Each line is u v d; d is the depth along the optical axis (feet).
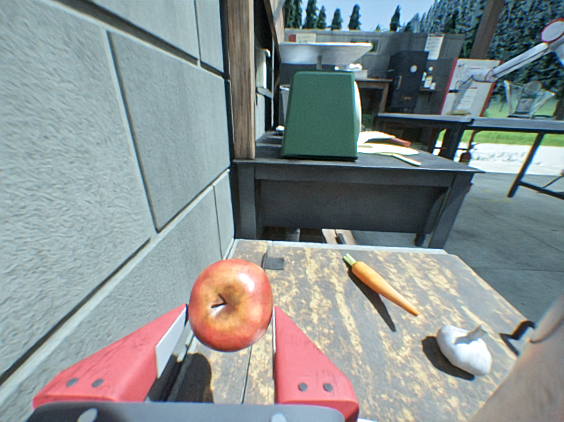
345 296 1.300
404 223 2.002
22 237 0.380
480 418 0.266
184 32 0.916
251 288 0.513
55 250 0.438
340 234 4.217
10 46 0.347
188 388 0.852
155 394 0.821
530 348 0.210
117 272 0.631
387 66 8.827
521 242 5.658
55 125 0.426
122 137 0.605
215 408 0.272
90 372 0.336
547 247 5.462
